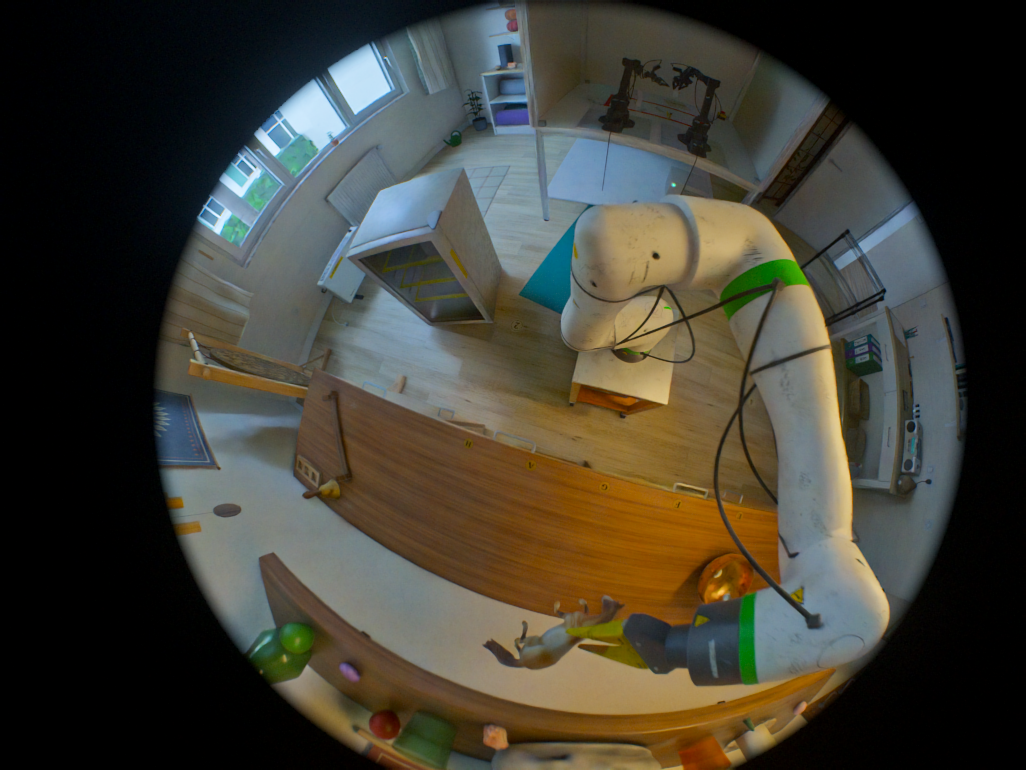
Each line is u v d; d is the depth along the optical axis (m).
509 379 1.503
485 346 1.533
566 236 1.626
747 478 1.387
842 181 0.714
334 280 1.299
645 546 0.617
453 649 0.361
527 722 0.130
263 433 0.759
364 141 1.014
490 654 0.384
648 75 0.604
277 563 0.172
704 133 0.711
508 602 0.601
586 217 0.207
